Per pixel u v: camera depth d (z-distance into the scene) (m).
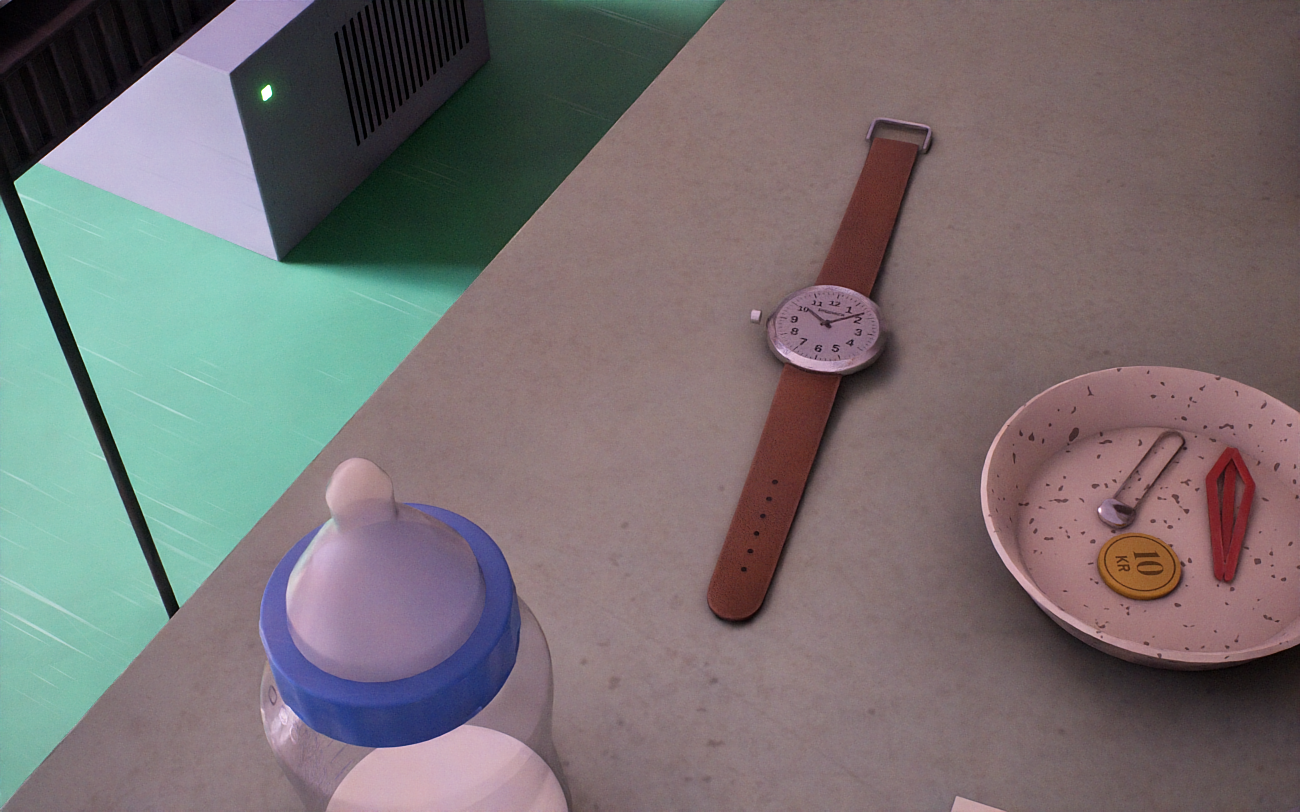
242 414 1.375
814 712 0.508
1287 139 0.663
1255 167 0.653
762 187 0.659
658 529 0.555
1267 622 0.515
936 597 0.532
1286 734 0.496
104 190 1.561
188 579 1.271
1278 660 0.512
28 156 0.699
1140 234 0.633
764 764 0.497
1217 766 0.490
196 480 1.333
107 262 1.499
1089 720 0.502
